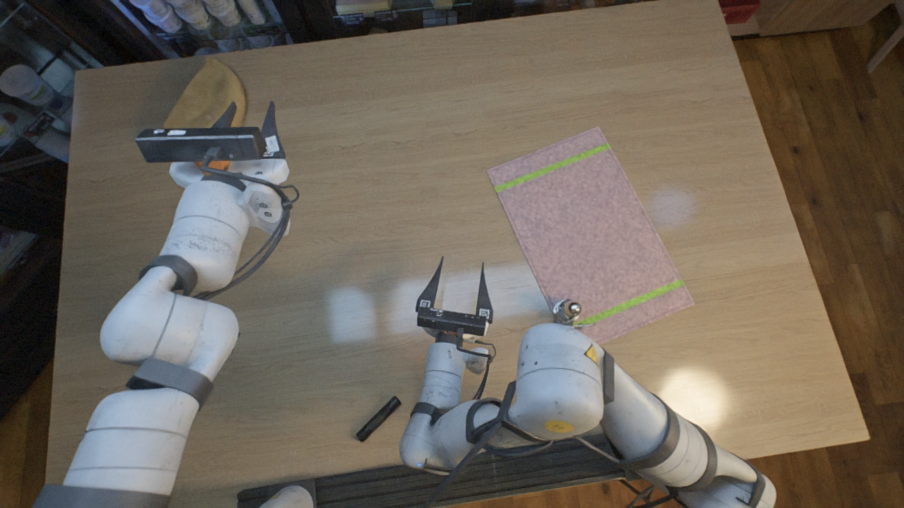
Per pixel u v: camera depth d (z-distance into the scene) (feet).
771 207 3.474
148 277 1.199
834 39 7.303
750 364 3.183
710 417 3.095
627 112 3.677
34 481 5.675
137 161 3.566
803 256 3.378
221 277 1.389
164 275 1.212
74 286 3.318
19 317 5.198
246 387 3.142
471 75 3.762
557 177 3.520
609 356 1.530
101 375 3.161
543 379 1.344
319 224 3.438
